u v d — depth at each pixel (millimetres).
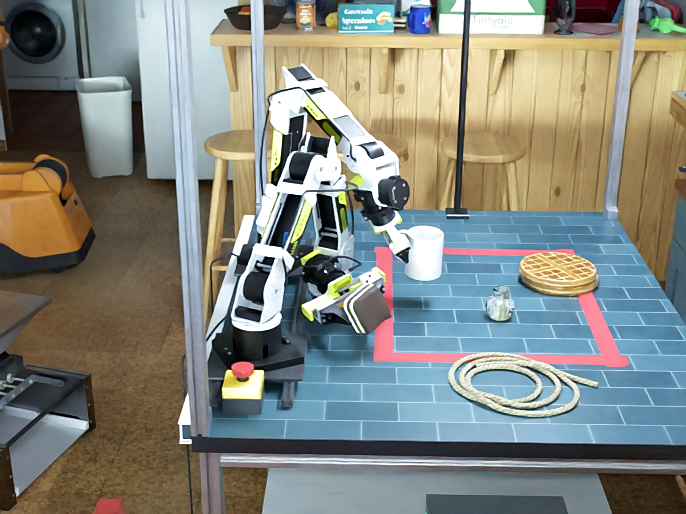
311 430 1802
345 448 1784
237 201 4470
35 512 2989
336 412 1859
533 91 4246
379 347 2093
